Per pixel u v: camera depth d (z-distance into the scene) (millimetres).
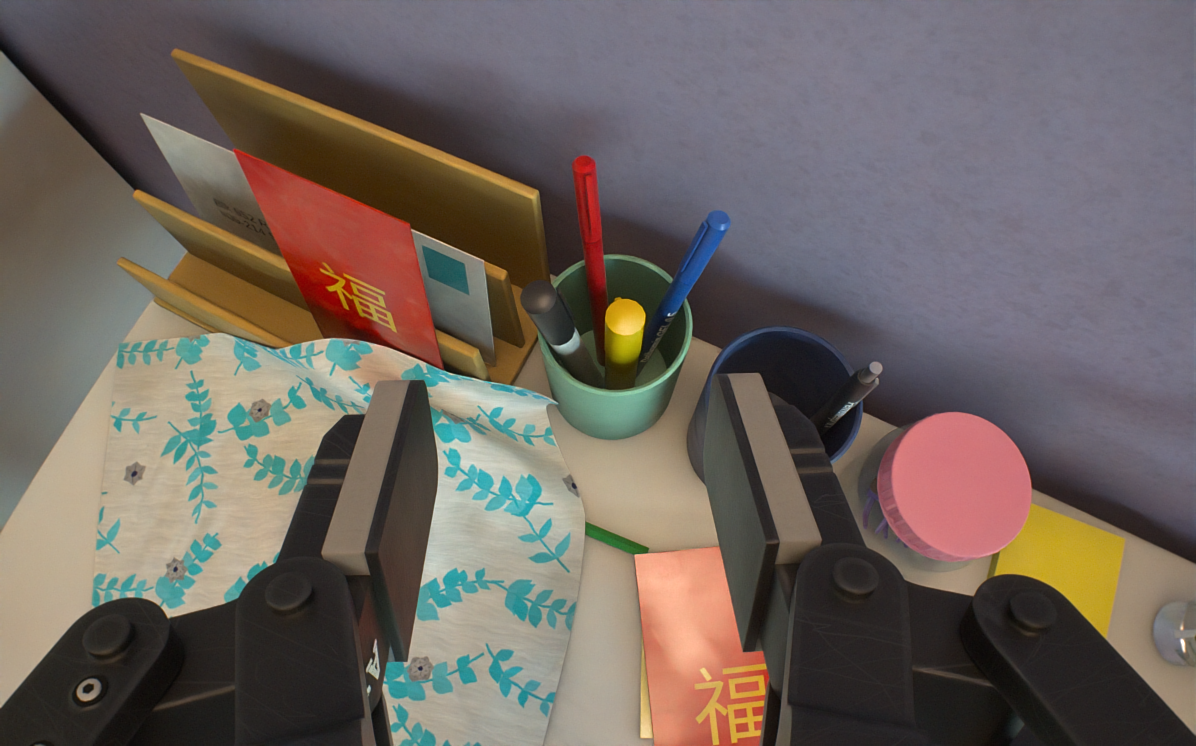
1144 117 206
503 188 360
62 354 805
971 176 264
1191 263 245
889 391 447
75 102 667
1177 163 214
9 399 755
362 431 103
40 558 420
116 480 435
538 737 388
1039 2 192
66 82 626
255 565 419
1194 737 63
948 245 304
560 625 409
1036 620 73
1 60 590
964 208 281
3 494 794
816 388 405
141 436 445
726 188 343
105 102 627
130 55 508
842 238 335
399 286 344
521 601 414
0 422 754
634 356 364
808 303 400
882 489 363
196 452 441
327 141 402
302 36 386
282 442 444
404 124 425
